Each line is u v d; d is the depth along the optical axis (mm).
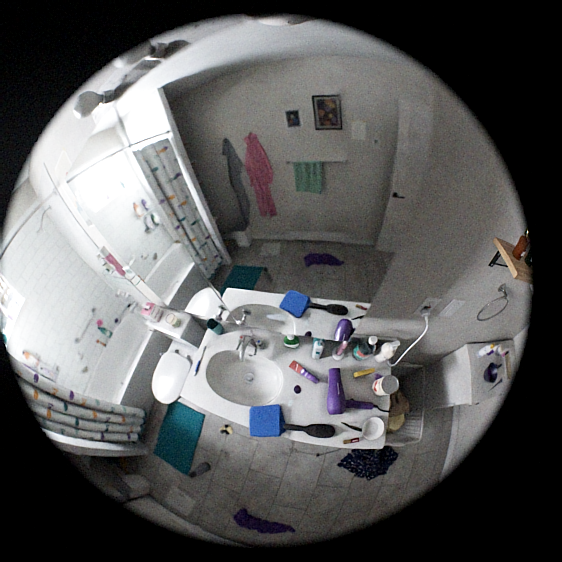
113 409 847
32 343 582
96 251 889
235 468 958
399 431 789
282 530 414
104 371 1362
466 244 244
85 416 578
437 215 242
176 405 1403
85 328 1198
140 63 99
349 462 829
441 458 464
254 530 444
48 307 826
